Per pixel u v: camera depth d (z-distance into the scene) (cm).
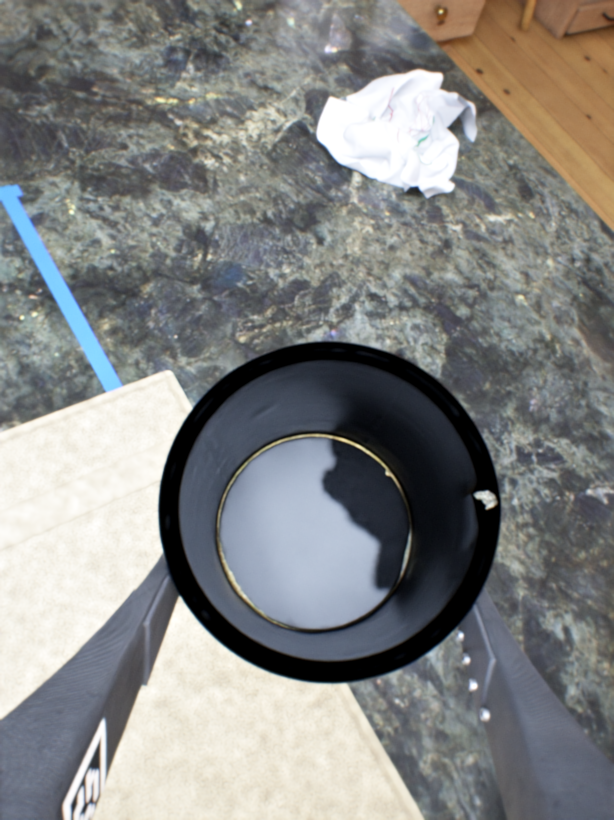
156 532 47.8
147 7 76.6
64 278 57.2
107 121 66.9
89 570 45.8
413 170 67.1
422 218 68.3
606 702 48.2
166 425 51.9
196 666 44.1
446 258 66.2
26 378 52.2
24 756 11.0
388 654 16.1
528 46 229.4
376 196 68.6
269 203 65.5
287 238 63.8
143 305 57.3
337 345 17.8
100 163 64.1
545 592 51.4
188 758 41.5
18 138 63.7
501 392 59.6
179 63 73.0
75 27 72.8
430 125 73.4
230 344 57.0
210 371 55.4
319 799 41.7
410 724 45.2
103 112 67.4
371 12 84.0
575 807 11.1
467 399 58.6
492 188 72.3
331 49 79.0
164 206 62.9
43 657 42.8
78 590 45.1
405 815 42.2
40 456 49.0
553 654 49.2
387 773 43.1
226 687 43.8
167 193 63.8
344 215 66.5
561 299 66.3
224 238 62.4
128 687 14.1
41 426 50.1
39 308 55.3
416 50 81.9
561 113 214.4
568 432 58.9
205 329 57.2
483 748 45.3
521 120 209.0
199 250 61.2
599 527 54.9
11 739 11.3
